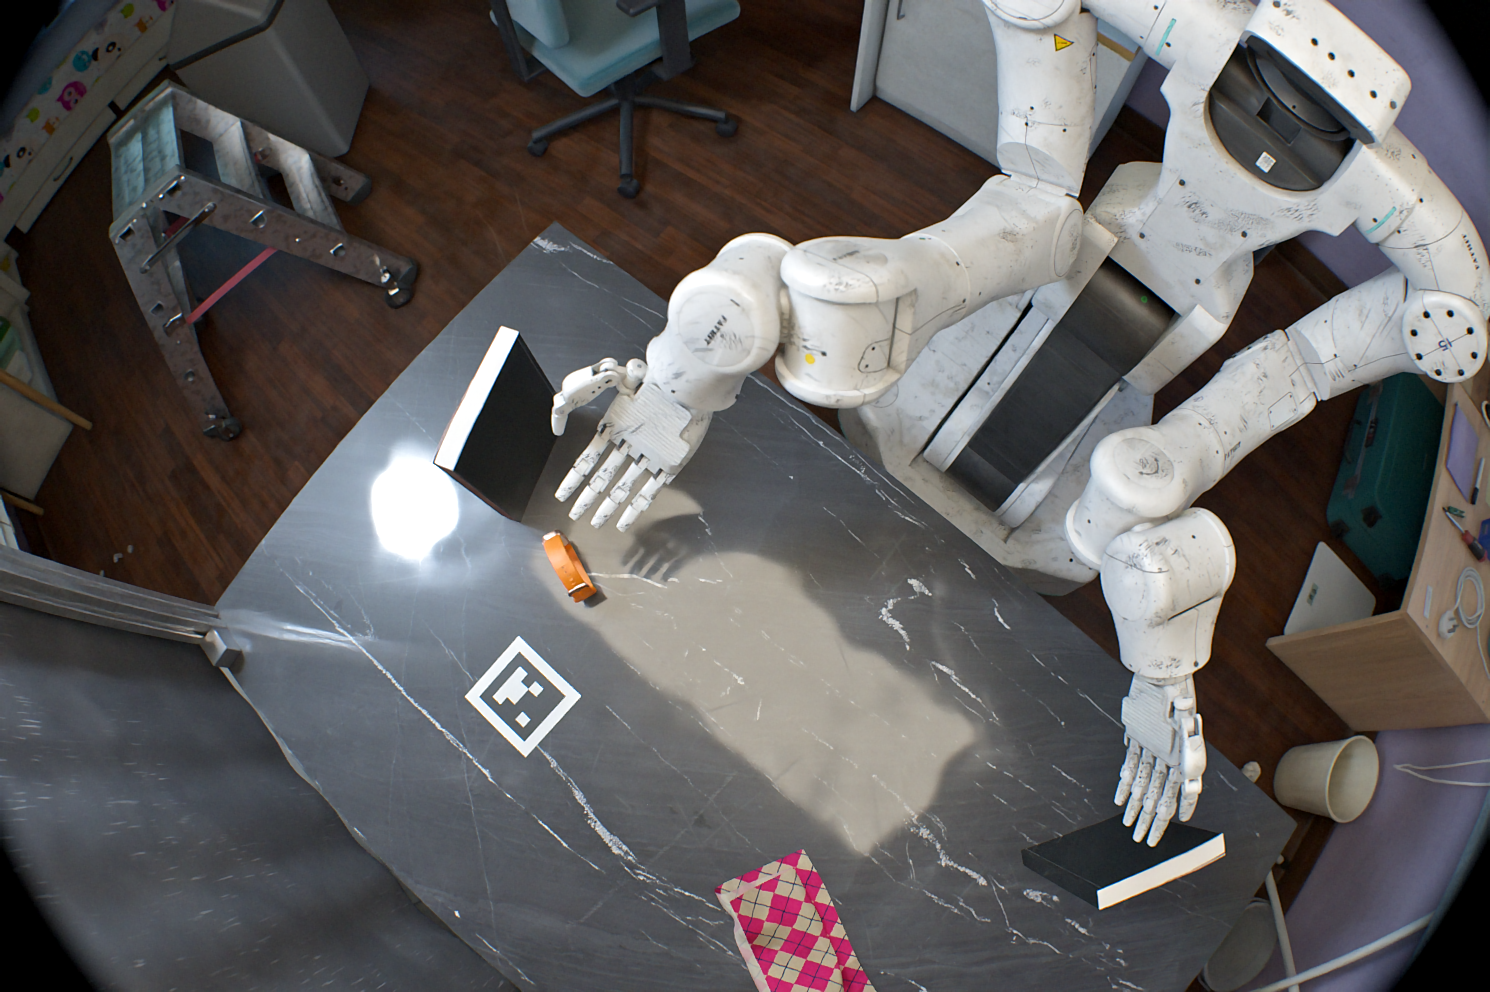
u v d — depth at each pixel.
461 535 0.833
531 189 1.858
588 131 1.912
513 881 0.720
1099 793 0.735
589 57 1.416
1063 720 0.762
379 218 1.854
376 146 1.938
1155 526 0.515
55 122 1.835
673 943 0.701
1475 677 0.907
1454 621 0.923
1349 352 0.522
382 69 2.047
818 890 0.716
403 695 0.780
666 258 1.784
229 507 1.625
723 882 0.722
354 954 0.533
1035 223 0.599
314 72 1.639
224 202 1.155
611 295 0.915
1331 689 1.367
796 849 0.731
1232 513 1.582
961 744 0.759
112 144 1.084
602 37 1.435
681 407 0.583
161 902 0.366
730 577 0.816
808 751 0.762
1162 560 0.476
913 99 1.829
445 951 0.652
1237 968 1.135
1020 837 0.726
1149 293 0.775
